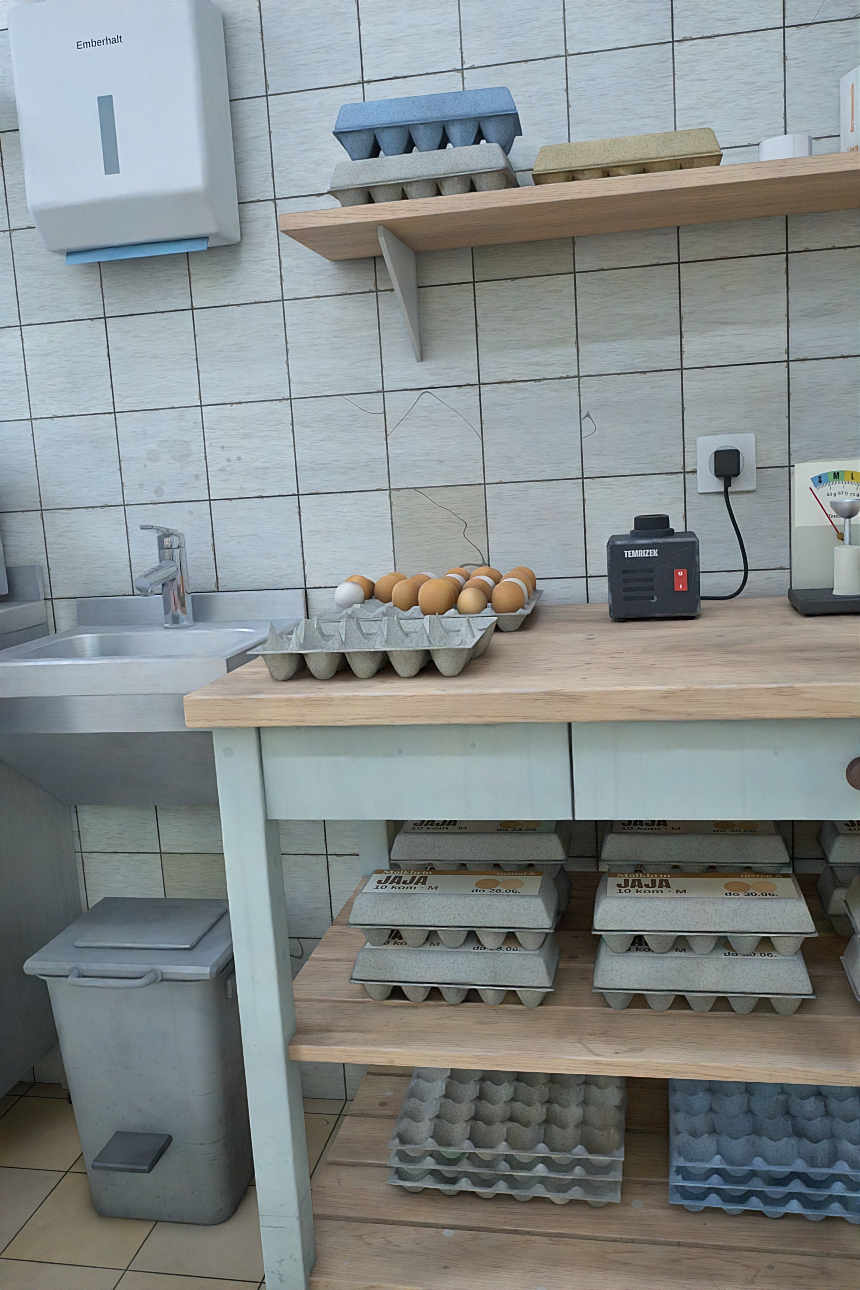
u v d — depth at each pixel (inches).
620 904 49.85
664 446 65.16
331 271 67.16
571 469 66.41
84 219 64.77
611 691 42.64
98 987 59.96
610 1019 50.63
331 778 47.36
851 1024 48.84
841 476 58.95
